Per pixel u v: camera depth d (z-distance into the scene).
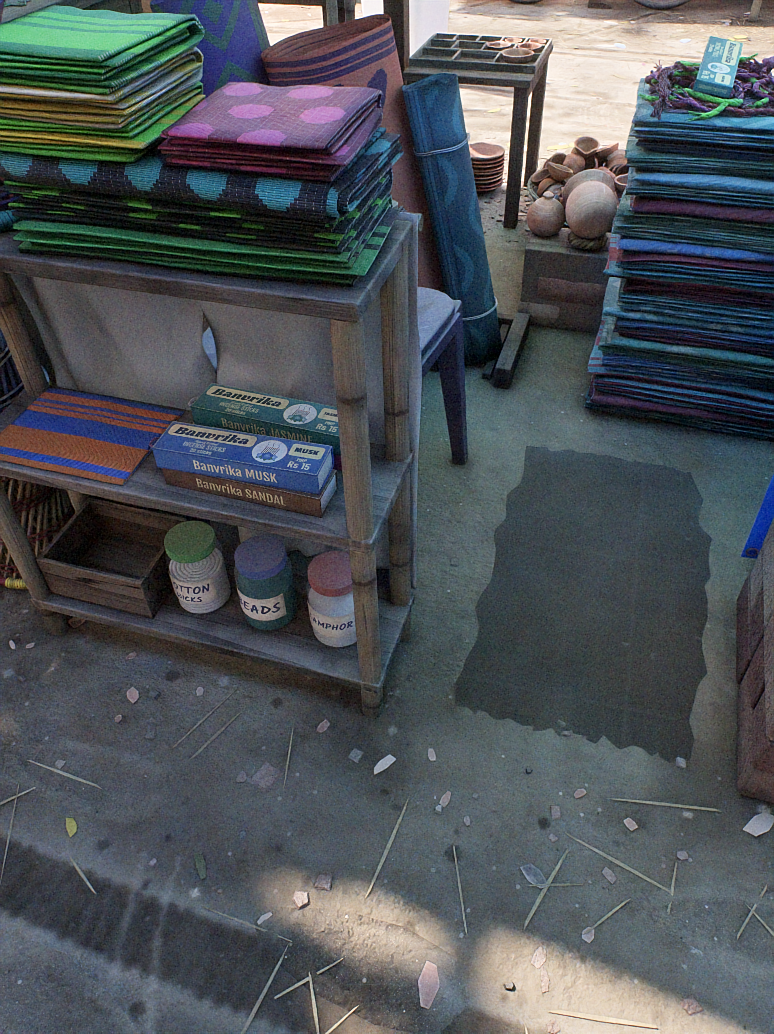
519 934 1.082
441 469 1.779
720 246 1.575
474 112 3.494
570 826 1.187
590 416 1.906
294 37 1.786
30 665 1.421
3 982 1.054
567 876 1.135
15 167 0.823
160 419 1.226
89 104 0.763
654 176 1.507
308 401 1.212
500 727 1.310
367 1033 1.002
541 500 1.692
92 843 1.186
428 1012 1.015
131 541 1.486
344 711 1.338
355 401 0.885
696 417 1.836
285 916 1.103
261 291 0.821
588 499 1.691
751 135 1.410
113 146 0.784
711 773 1.243
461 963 1.058
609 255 1.706
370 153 0.806
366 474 0.964
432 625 1.465
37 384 1.276
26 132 0.800
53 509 1.512
